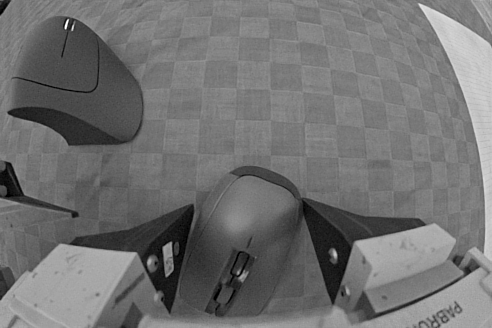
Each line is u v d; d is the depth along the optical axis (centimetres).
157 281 6.0
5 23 13.4
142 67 13.1
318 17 14.7
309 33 14.4
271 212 8.9
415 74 14.7
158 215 11.9
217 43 13.7
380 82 14.2
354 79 14.0
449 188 13.5
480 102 15.4
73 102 8.7
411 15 16.2
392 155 13.4
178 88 13.1
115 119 11.1
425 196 13.2
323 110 13.5
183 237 9.2
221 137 12.8
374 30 15.1
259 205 8.9
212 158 12.6
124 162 12.2
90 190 11.7
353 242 5.5
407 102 14.2
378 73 14.3
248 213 8.8
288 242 9.4
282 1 14.7
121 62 12.4
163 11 14.0
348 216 7.4
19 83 5.8
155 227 7.4
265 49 13.9
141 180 12.1
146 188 12.1
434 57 15.4
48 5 13.9
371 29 15.0
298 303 11.6
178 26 13.8
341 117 13.5
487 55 17.8
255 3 14.5
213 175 12.4
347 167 13.0
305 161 12.9
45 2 14.0
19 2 14.2
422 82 14.7
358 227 6.2
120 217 11.7
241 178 9.9
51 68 7.3
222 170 12.5
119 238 6.1
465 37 17.3
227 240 8.7
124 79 11.8
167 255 7.1
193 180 12.3
